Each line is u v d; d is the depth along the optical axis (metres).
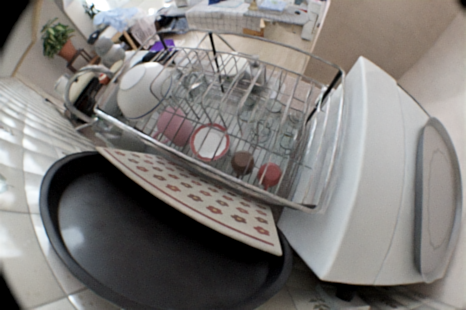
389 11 0.223
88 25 0.775
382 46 0.416
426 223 0.105
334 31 0.521
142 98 0.223
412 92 0.393
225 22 0.799
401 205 0.121
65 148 0.205
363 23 0.378
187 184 0.291
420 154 0.121
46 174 0.062
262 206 0.375
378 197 0.126
